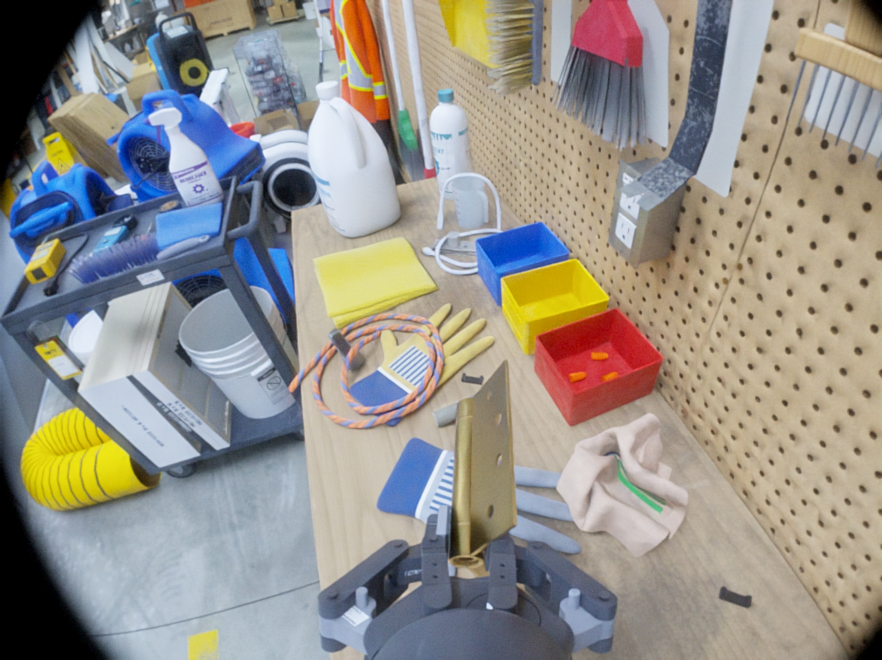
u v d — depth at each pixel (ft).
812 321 1.147
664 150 1.548
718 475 1.677
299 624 3.747
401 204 3.385
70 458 4.365
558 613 0.643
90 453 4.409
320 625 0.559
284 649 3.591
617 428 1.648
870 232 0.917
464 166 3.190
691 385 1.786
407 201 3.413
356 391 2.053
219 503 4.639
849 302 1.021
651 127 1.564
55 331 6.708
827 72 0.806
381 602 0.643
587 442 1.746
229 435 4.602
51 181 5.000
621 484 1.684
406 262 2.771
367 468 1.811
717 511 1.576
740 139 1.206
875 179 0.866
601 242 2.167
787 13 0.924
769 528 1.516
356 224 2.981
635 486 1.626
